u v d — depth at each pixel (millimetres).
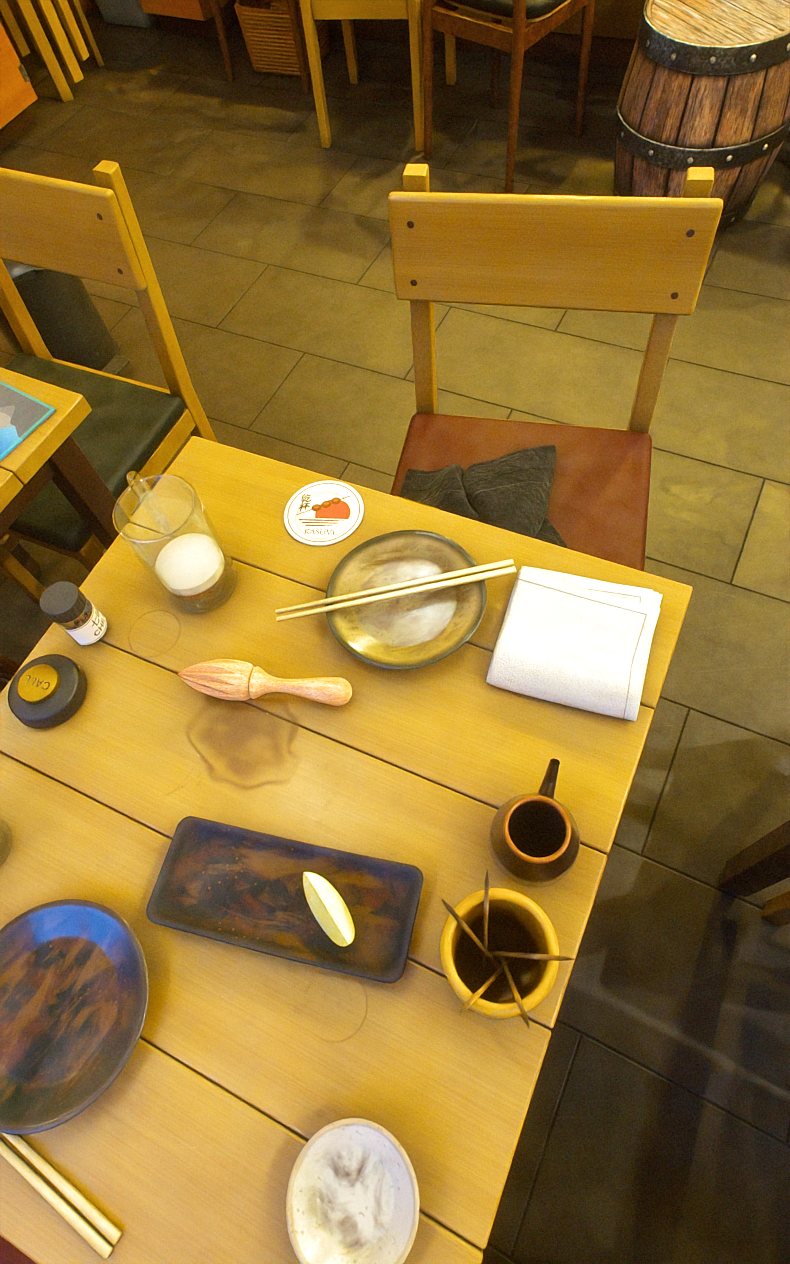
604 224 896
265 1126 529
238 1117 533
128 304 2158
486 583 736
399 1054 542
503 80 2553
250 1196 510
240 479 840
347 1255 478
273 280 2141
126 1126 538
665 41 1710
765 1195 1017
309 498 813
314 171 2402
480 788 634
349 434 1806
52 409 928
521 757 644
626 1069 1102
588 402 1774
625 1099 1084
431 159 2363
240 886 606
